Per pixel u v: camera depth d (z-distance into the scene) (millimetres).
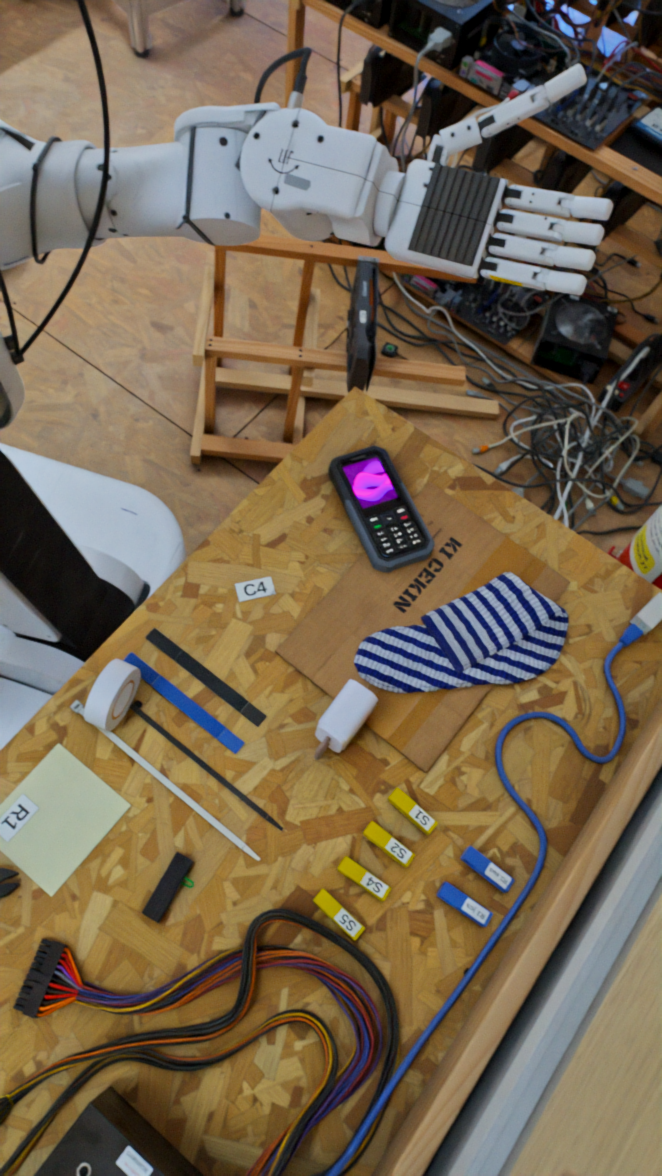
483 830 688
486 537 804
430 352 1940
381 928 649
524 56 1493
